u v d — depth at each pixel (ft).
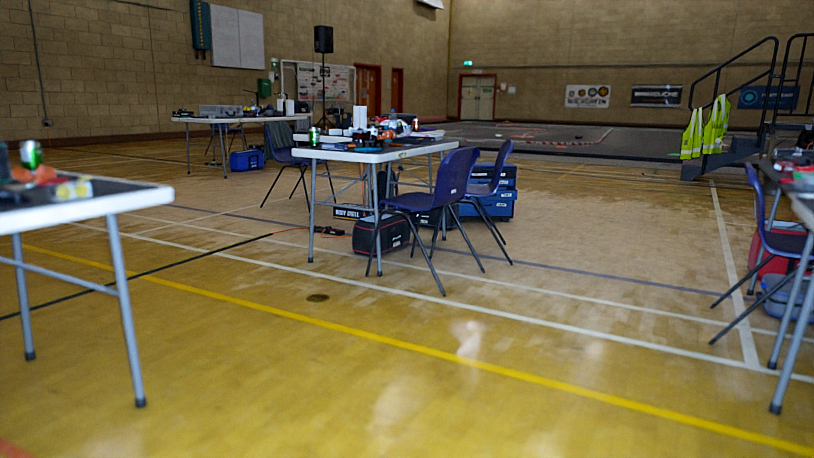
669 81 68.524
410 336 7.826
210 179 21.668
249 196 18.251
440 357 7.213
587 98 73.551
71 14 32.477
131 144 35.207
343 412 5.922
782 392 5.997
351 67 58.591
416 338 7.765
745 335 8.089
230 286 9.715
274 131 16.279
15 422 5.657
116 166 24.818
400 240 12.213
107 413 5.834
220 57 42.568
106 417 5.763
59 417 5.752
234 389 6.343
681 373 6.925
